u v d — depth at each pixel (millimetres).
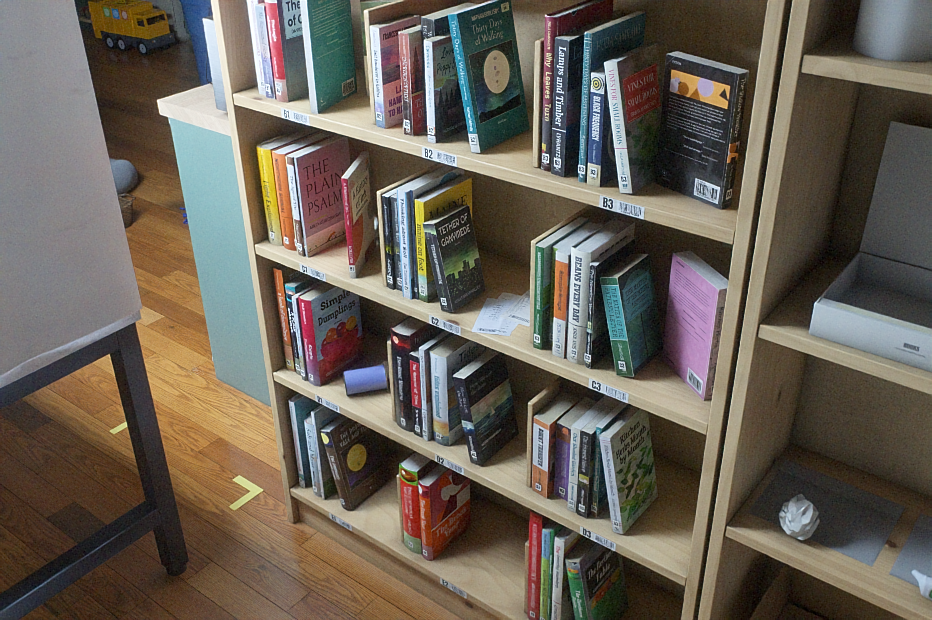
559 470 1785
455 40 1495
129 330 1956
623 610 2003
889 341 1245
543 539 1867
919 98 1337
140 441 2077
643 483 1758
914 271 1374
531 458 1803
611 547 1722
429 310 1781
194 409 2874
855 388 1586
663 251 1712
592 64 1364
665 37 1539
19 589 1965
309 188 1919
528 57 1721
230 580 2276
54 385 2996
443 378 1870
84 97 1700
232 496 2534
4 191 1637
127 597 2235
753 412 1457
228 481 2586
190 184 2647
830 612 1793
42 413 2869
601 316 1576
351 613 2183
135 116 5224
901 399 1543
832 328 1287
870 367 1259
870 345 1264
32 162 1655
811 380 1632
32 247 1708
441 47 1546
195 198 2660
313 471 2311
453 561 2154
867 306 1367
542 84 1441
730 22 1461
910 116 1355
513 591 2074
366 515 2288
